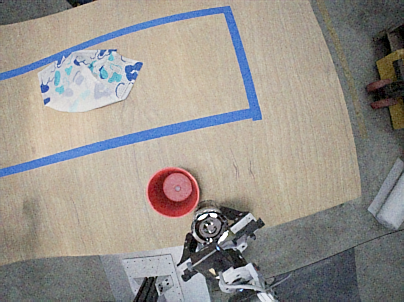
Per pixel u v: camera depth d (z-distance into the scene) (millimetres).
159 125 535
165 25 545
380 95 1238
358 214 1310
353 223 1307
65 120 535
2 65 542
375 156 1325
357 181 530
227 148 533
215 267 256
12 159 531
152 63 541
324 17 1362
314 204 528
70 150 532
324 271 1295
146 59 541
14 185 528
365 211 1310
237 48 542
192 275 356
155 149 533
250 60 541
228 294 1291
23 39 545
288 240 1305
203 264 261
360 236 1304
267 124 535
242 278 303
